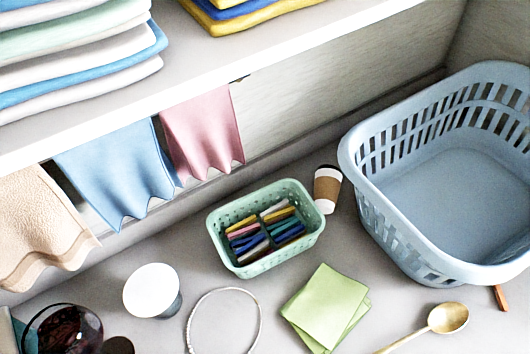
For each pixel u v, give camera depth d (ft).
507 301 2.288
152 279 2.155
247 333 2.237
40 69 0.896
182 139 1.857
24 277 1.844
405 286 2.372
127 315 2.332
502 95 3.016
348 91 2.862
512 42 2.747
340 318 2.222
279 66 2.280
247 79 2.210
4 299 2.294
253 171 2.813
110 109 0.974
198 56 1.102
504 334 2.173
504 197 2.729
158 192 1.989
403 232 1.864
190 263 2.531
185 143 1.875
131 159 1.806
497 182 2.814
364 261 2.488
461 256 2.462
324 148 3.117
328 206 2.597
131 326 2.289
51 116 0.966
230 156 2.199
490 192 2.761
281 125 2.697
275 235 2.514
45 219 1.682
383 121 2.369
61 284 2.476
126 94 1.008
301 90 2.550
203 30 1.188
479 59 3.044
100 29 0.888
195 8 1.189
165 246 2.618
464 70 2.549
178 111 1.764
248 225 2.586
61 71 0.912
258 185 2.910
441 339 2.170
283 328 2.246
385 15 1.289
